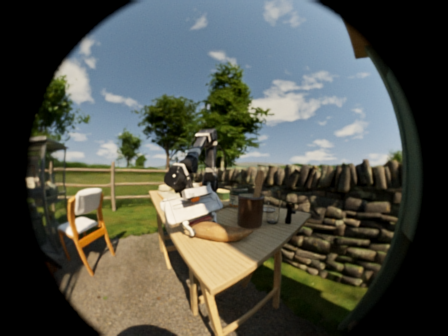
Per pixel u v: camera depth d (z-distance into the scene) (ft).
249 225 1.338
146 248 4.035
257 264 0.775
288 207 1.455
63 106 17.880
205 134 1.834
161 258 3.630
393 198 1.223
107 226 4.850
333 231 2.576
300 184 3.620
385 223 1.327
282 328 1.157
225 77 18.871
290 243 3.531
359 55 0.632
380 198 1.577
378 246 1.301
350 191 2.386
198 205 1.249
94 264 2.073
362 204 2.020
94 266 1.995
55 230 1.599
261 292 2.362
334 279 1.989
